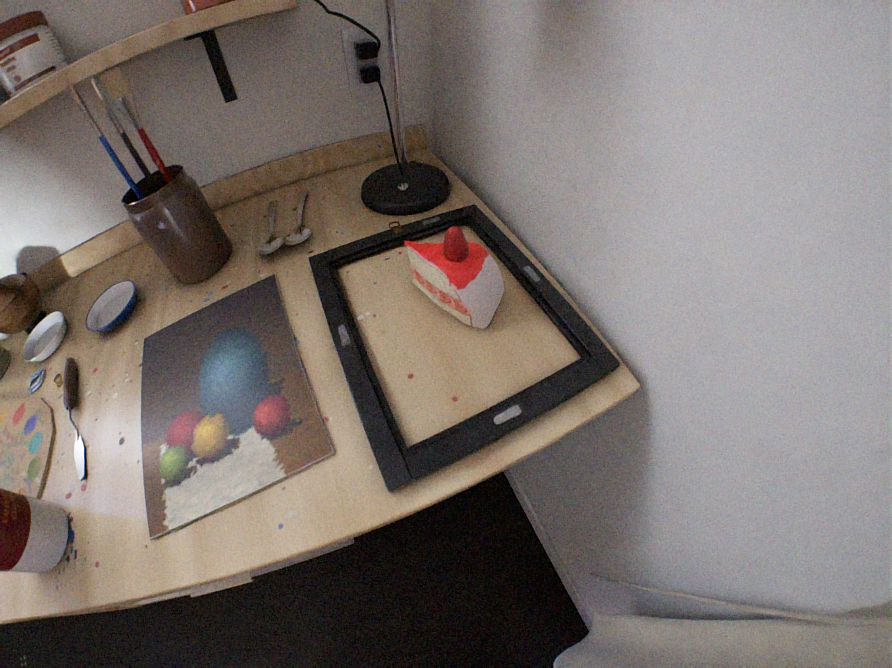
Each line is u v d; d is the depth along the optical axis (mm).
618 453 385
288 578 766
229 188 473
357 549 830
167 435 252
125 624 597
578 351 304
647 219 238
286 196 497
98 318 341
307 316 341
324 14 345
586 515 528
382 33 396
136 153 246
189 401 275
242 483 232
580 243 332
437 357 309
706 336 219
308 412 272
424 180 464
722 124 148
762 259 157
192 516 211
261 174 484
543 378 294
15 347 316
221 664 588
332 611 720
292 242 411
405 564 808
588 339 304
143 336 328
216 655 602
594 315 352
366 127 517
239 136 428
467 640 679
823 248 118
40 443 229
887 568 88
